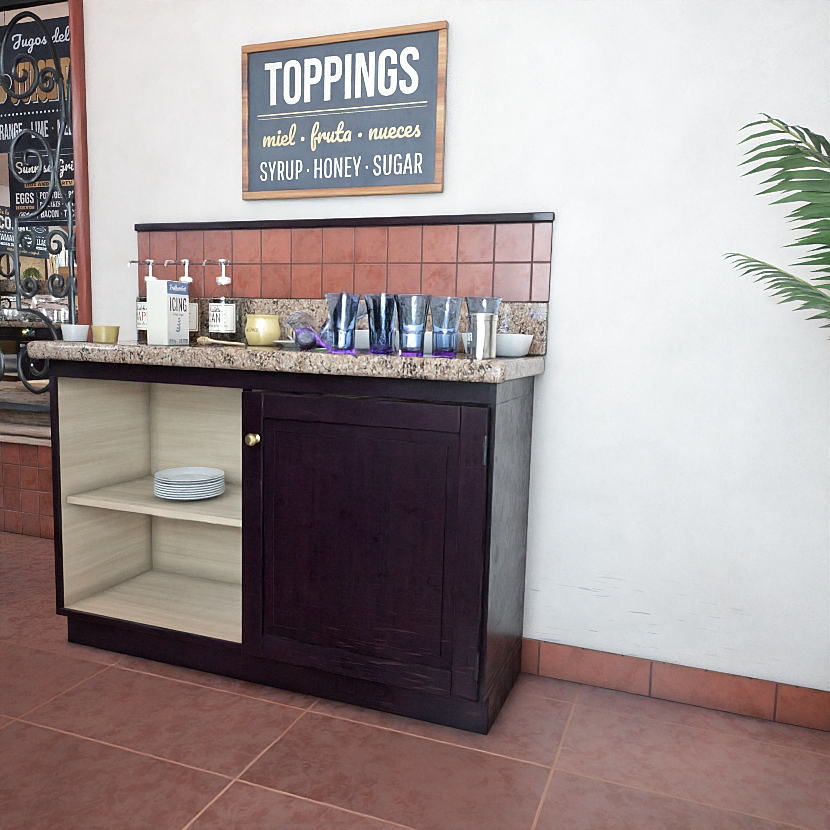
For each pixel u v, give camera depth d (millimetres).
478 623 1688
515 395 1818
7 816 1452
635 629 1995
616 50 1865
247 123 2232
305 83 2158
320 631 1844
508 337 1814
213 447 2395
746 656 1902
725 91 1788
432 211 2077
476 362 1604
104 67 2421
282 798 1524
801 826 1486
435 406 1671
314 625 1849
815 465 1801
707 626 1929
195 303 2267
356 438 1754
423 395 1704
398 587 1755
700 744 1768
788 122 1748
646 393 1923
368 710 1879
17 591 2632
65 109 2928
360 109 2106
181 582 2417
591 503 2003
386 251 2127
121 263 2478
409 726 1810
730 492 1875
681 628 1952
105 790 1537
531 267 1984
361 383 1757
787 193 1763
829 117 1718
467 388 1665
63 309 6704
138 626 2077
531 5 1927
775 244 1783
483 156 2011
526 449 1984
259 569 1885
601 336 1949
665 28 1821
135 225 2416
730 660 1917
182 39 2306
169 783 1565
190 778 1583
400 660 1778
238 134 2271
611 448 1969
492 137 1997
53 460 2127
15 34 4046
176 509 2044
